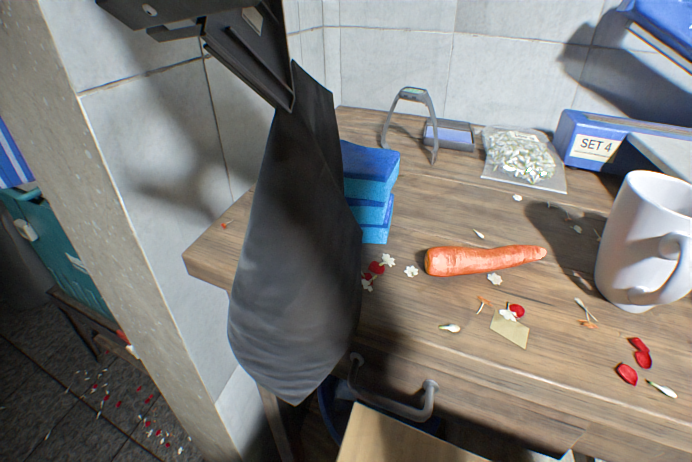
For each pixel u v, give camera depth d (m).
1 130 0.335
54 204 0.370
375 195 0.314
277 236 0.215
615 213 0.264
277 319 0.241
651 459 0.276
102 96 0.263
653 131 0.449
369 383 0.357
